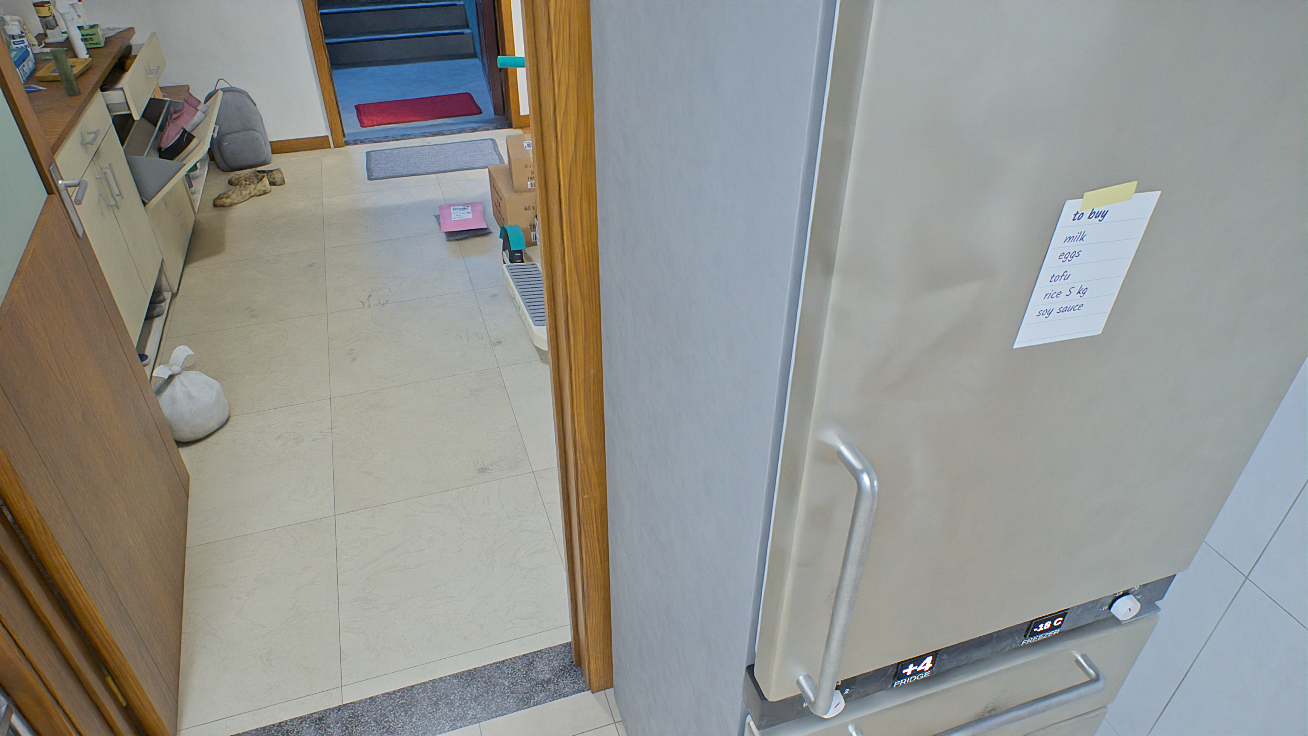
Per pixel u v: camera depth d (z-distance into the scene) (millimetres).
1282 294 794
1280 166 691
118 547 1805
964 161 581
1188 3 568
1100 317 724
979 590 920
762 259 709
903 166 567
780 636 846
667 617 1286
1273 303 797
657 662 1417
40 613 1468
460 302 3476
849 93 535
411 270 3699
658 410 1116
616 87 1029
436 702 1975
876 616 880
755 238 715
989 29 529
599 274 1302
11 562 1394
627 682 1740
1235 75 619
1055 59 558
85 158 2698
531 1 1170
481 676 2032
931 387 704
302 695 1988
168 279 3431
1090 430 816
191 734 1907
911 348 669
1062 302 697
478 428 2805
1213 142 650
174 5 4277
